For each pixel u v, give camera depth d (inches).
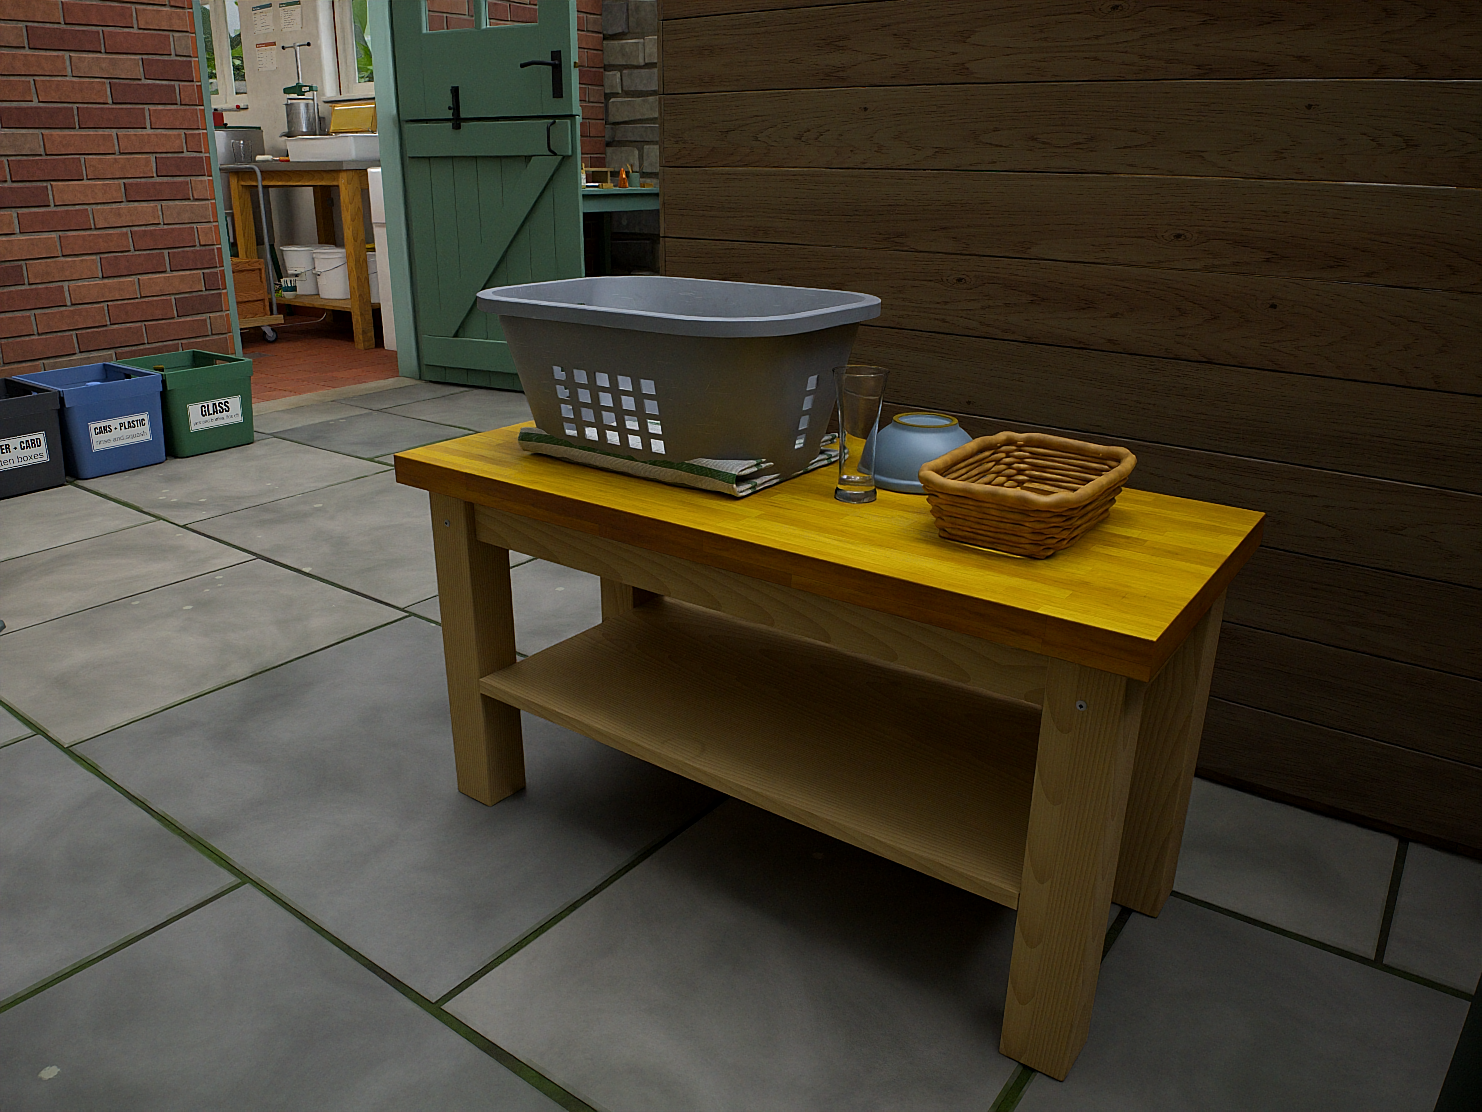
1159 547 41.21
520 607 86.08
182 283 138.77
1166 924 50.17
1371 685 55.15
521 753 60.28
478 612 55.46
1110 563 39.48
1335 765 57.32
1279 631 57.24
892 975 47.01
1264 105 50.79
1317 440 53.60
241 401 133.12
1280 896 52.05
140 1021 43.44
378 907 50.91
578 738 66.49
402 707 69.98
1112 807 37.44
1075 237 57.97
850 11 61.92
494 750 58.48
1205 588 37.85
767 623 44.43
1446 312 48.67
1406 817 55.78
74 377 129.04
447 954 47.93
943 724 52.29
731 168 69.67
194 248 139.27
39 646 77.88
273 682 73.07
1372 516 52.97
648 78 186.33
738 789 47.25
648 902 51.66
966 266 62.13
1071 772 37.32
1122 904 51.37
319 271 214.91
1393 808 56.07
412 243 168.52
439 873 53.52
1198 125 52.79
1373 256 49.83
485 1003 45.09
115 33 125.13
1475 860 54.49
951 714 53.26
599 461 50.40
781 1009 45.03
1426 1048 42.45
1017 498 38.29
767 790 46.65
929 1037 43.55
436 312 168.61
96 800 58.96
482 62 150.47
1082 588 37.10
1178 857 51.77
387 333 204.19
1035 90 57.02
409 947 48.30
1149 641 33.14
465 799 59.89
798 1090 40.93
